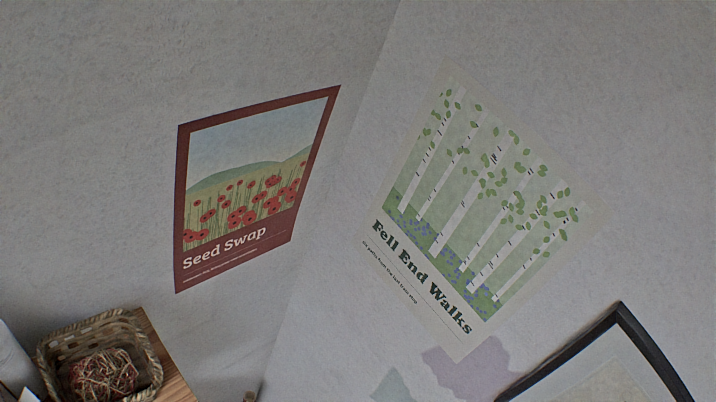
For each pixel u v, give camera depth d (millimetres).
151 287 715
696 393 430
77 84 374
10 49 276
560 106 505
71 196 464
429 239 741
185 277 757
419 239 758
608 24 419
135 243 610
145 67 425
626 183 470
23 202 407
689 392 439
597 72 453
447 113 631
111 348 632
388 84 696
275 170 724
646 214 460
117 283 640
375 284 895
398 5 626
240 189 695
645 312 490
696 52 341
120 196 527
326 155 801
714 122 352
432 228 728
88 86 387
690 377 440
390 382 979
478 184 633
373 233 839
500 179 603
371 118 749
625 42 412
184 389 660
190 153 563
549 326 618
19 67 300
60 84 357
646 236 467
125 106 441
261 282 998
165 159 542
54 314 568
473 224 664
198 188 624
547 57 494
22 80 313
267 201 773
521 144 561
